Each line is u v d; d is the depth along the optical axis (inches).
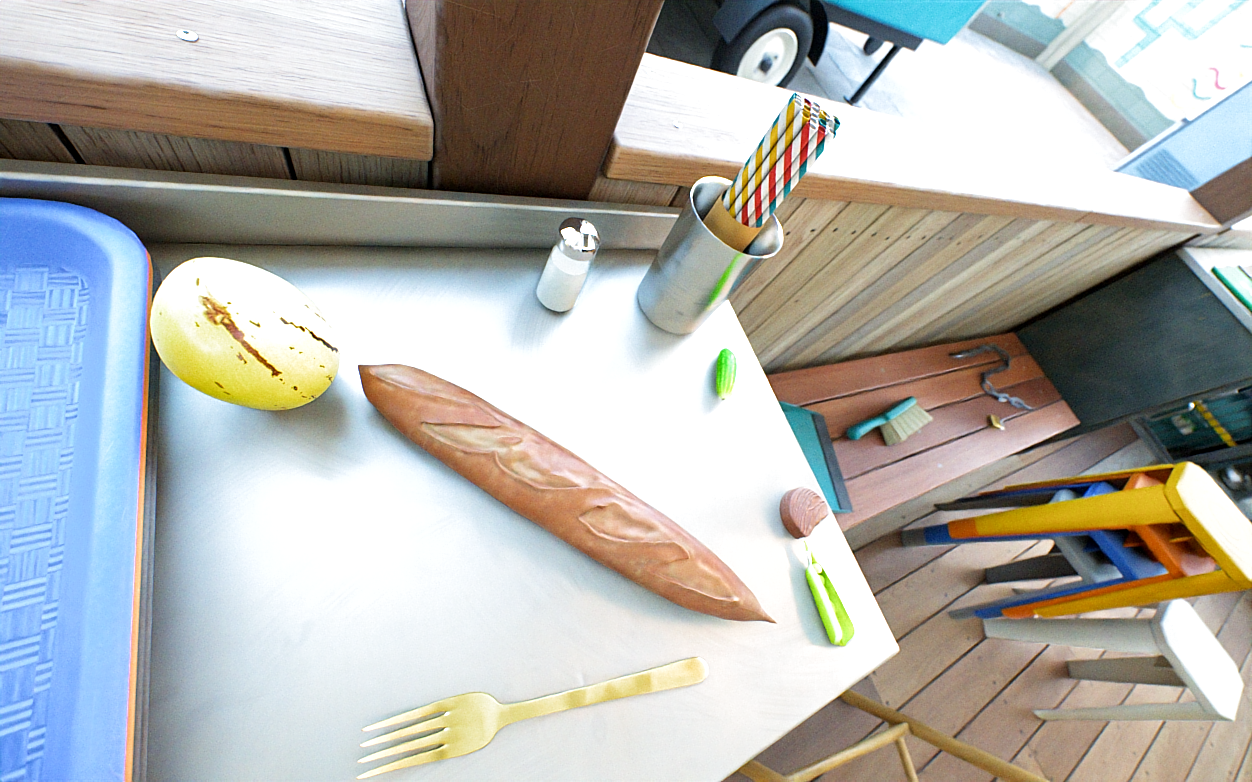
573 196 16.26
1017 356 67.77
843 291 34.51
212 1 10.87
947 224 30.08
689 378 16.44
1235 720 74.65
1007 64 280.97
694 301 15.29
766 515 14.96
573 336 15.30
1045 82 305.17
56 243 9.71
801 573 14.45
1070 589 50.48
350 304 12.82
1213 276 54.63
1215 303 54.57
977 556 69.25
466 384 13.05
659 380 15.86
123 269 9.61
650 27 11.90
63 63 8.76
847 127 23.04
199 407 10.33
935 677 56.83
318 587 9.67
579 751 10.10
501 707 9.78
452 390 11.57
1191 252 56.20
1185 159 223.36
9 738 6.86
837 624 13.45
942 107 179.55
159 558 8.94
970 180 26.64
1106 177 41.93
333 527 10.26
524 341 14.47
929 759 51.08
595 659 11.06
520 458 11.32
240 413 10.58
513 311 14.83
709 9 131.50
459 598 10.56
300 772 8.35
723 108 18.70
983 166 28.91
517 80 11.98
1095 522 47.07
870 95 152.04
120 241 9.83
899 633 57.31
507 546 11.47
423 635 9.98
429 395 11.07
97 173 9.94
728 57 93.45
